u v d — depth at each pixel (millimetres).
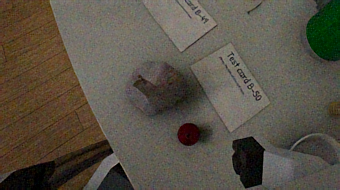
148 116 209
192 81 238
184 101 225
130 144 191
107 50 233
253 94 242
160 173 183
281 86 255
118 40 241
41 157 724
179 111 219
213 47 263
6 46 885
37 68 872
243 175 80
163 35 257
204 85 236
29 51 898
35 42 925
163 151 195
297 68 271
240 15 292
